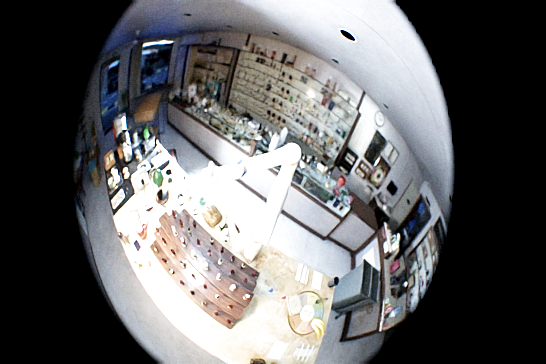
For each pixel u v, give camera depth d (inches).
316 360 22.20
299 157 24.69
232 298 21.05
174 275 21.92
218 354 11.52
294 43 82.18
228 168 28.70
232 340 16.22
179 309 16.79
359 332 23.41
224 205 86.52
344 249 90.11
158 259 22.07
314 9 23.04
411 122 31.52
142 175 30.78
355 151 106.78
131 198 27.84
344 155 113.47
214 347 12.89
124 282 19.29
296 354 14.51
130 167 34.22
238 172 27.91
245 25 71.97
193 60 133.68
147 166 38.76
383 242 54.04
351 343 24.96
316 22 31.71
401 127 56.41
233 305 21.43
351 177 118.16
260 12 41.61
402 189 85.56
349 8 12.27
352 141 104.31
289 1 24.29
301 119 120.41
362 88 78.00
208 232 35.87
